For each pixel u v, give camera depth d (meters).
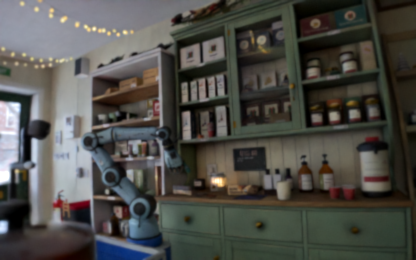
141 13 2.229
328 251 1.139
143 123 2.046
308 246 1.185
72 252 0.201
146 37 2.471
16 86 2.869
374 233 1.052
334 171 1.556
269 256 1.279
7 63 2.793
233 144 1.905
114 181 1.355
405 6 1.414
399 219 1.008
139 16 2.276
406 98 1.406
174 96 1.995
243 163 1.847
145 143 2.007
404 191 1.377
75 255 0.204
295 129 1.482
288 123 1.503
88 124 2.821
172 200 1.569
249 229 1.336
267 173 1.654
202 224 1.476
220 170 1.942
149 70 2.041
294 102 1.494
